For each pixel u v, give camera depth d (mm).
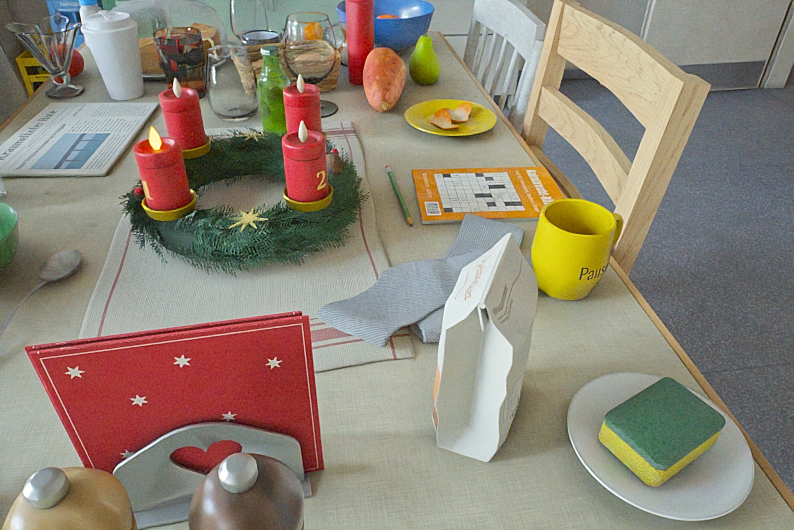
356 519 442
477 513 448
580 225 673
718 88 3373
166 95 760
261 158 837
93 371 361
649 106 714
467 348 441
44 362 349
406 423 516
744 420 1455
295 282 672
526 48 1161
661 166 692
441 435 491
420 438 503
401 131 1026
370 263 704
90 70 1257
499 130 1038
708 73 3299
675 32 3107
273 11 2617
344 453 490
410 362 576
